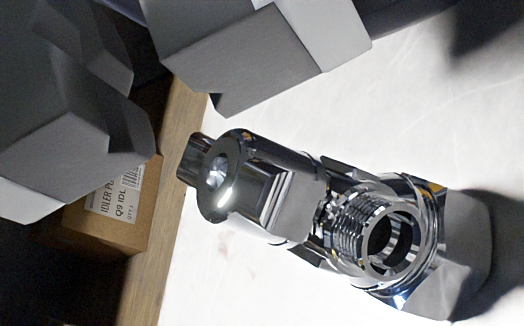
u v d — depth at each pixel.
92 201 1.774
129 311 1.799
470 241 0.149
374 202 0.131
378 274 0.130
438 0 0.177
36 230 1.863
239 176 0.128
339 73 0.220
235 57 0.061
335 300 0.189
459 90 0.177
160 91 2.082
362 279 0.147
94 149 0.065
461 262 0.146
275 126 0.239
